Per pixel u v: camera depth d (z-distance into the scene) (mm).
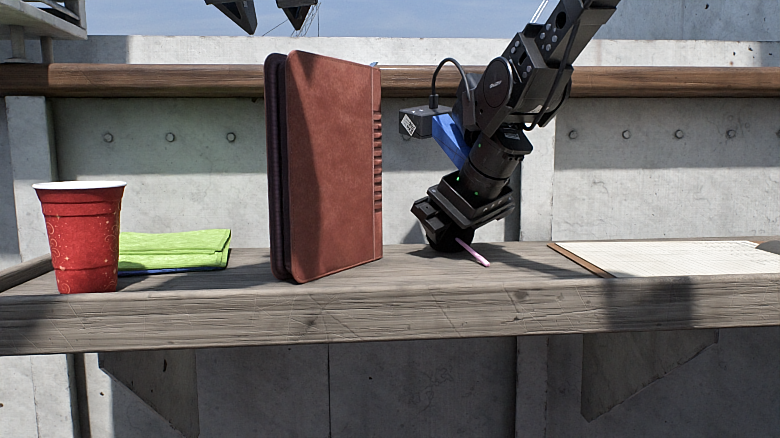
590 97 875
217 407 886
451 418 924
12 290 558
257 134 837
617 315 513
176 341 480
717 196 915
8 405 856
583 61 1020
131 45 951
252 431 896
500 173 640
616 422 952
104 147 820
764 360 962
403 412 915
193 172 836
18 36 739
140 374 600
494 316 503
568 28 502
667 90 817
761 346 958
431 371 910
